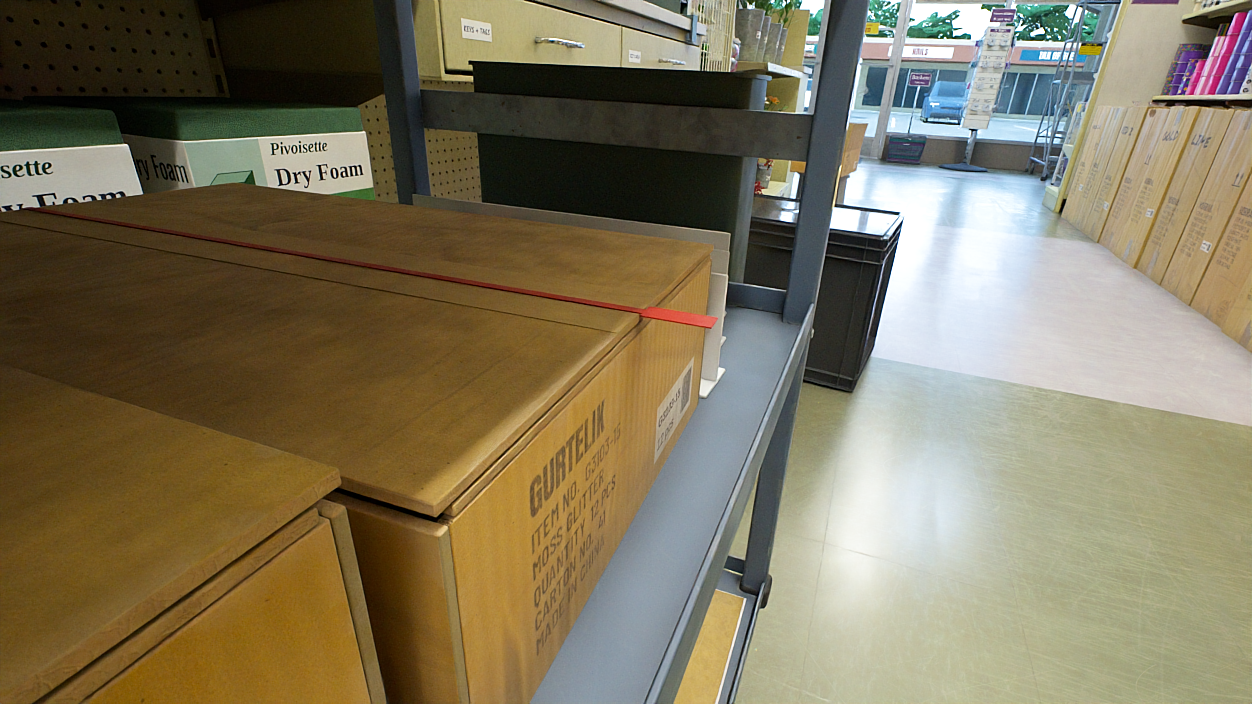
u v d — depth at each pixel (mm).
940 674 816
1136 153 3254
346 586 119
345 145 772
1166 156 2879
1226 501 1217
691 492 319
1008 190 5538
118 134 553
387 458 144
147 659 84
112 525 94
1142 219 3003
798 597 929
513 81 601
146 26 828
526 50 964
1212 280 2333
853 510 1131
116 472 106
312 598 111
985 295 2450
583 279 284
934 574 988
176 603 87
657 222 602
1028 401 1587
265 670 104
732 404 410
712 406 406
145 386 170
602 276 290
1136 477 1281
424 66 803
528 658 197
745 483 297
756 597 697
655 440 310
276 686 107
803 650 840
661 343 286
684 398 361
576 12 1096
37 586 83
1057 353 1908
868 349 1746
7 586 83
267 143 678
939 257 3011
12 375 137
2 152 480
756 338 523
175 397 166
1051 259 3092
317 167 742
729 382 441
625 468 266
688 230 529
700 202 578
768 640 853
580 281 281
